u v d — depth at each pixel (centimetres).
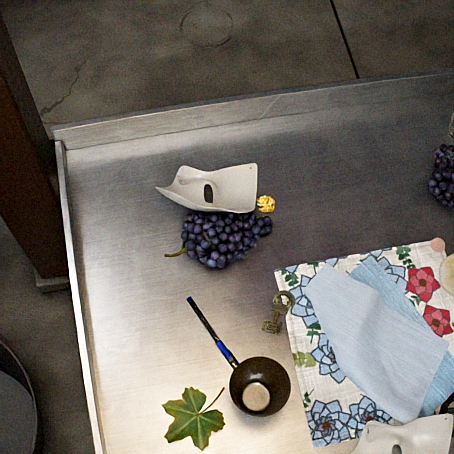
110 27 236.3
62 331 197.2
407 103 124.7
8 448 183.7
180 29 236.5
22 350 194.7
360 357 104.7
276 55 233.4
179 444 102.0
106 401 104.1
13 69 119.9
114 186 117.1
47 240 172.3
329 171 119.1
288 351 107.7
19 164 136.2
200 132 121.2
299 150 120.5
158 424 103.0
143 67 230.3
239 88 228.1
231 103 116.0
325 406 104.5
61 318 198.5
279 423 103.5
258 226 111.0
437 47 237.3
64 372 192.8
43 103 224.5
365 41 236.9
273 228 115.1
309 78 230.3
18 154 132.7
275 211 116.2
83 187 116.9
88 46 233.2
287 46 235.0
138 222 114.8
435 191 111.5
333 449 102.2
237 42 235.0
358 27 239.1
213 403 104.4
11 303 199.7
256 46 234.6
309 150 120.5
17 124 123.2
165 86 227.7
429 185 113.1
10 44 119.8
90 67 230.0
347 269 112.6
